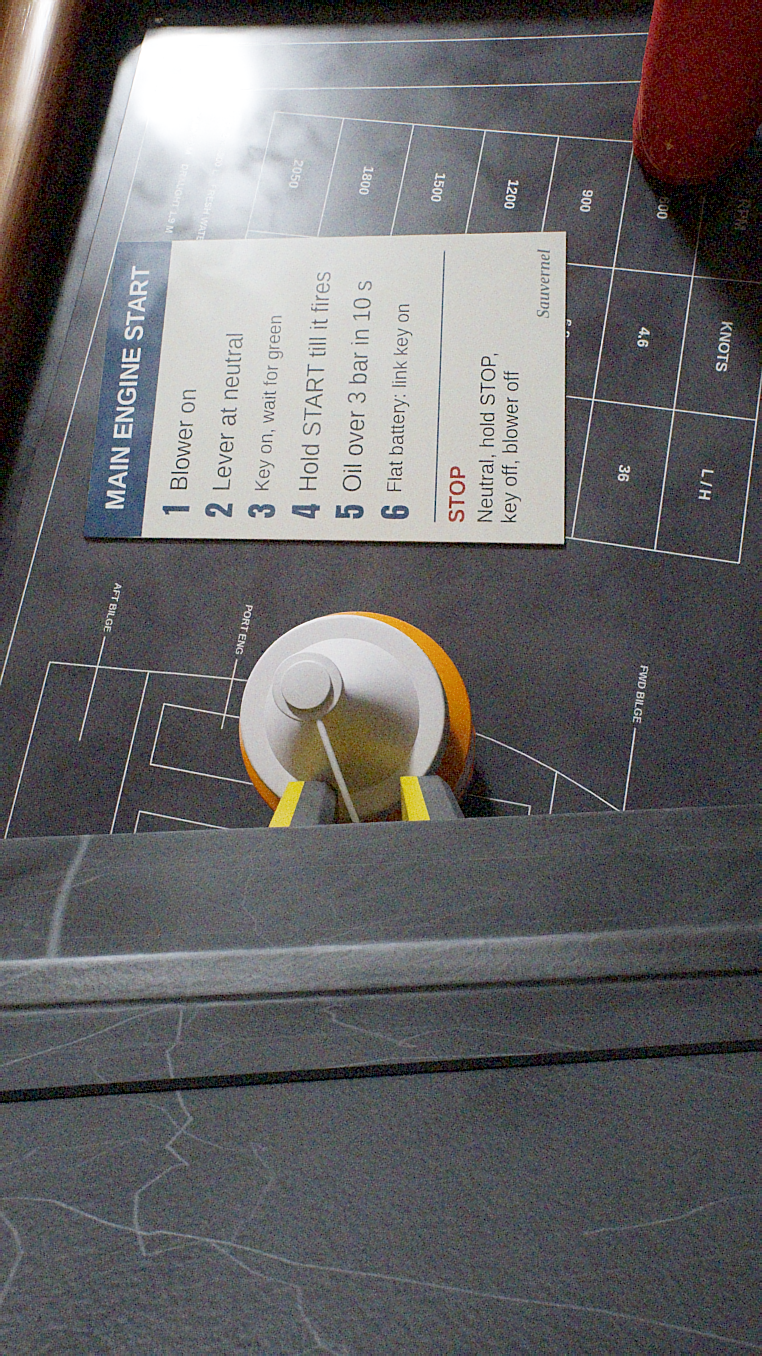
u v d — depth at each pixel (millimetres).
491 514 311
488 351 323
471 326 325
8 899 61
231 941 53
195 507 323
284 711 105
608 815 73
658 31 279
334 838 70
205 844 70
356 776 137
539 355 320
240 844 69
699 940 52
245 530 319
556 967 51
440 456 317
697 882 59
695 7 259
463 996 50
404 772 139
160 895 60
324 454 321
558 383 317
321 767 136
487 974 51
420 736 140
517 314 324
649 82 297
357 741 131
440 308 328
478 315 326
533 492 311
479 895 58
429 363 324
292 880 62
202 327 337
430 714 140
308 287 335
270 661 145
